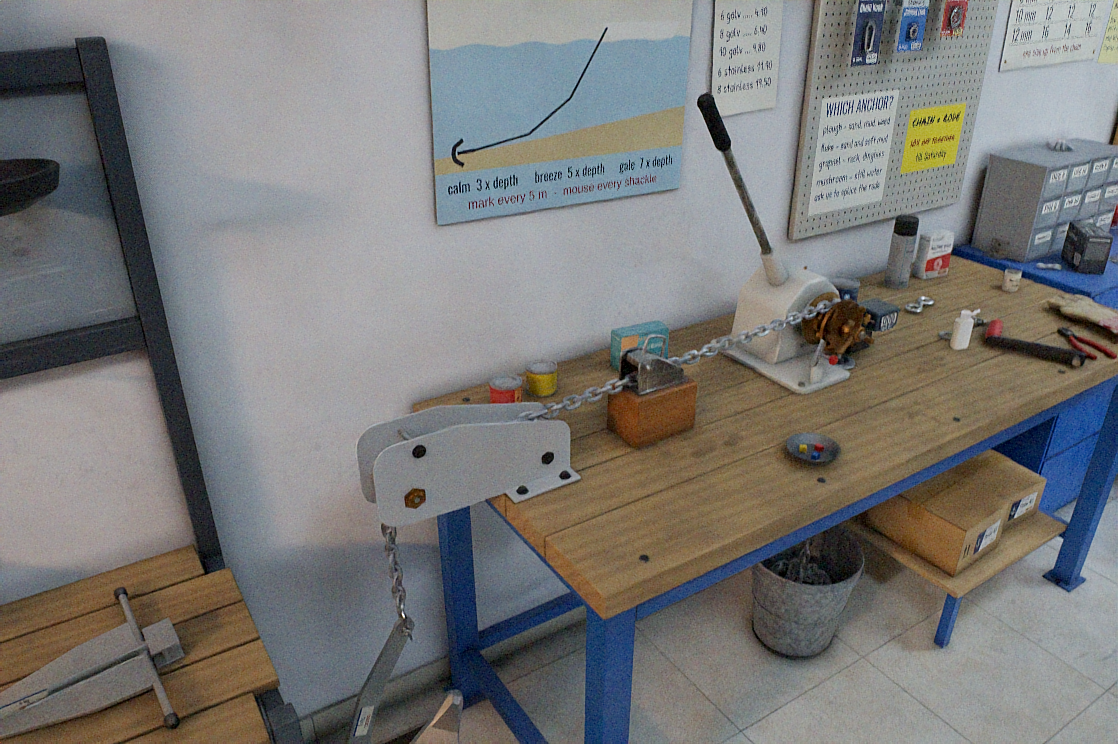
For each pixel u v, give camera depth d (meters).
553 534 1.418
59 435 1.461
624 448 1.656
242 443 1.658
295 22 1.406
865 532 2.462
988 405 1.803
